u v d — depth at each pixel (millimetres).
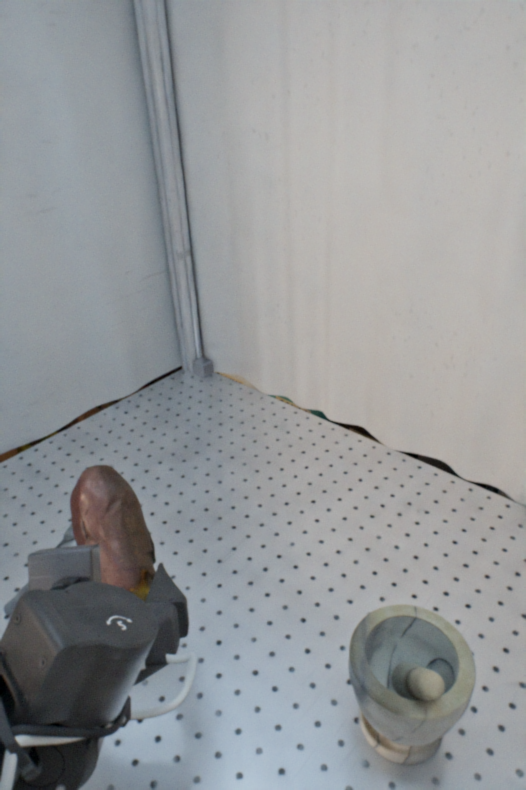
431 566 649
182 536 703
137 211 896
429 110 603
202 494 768
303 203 770
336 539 690
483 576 634
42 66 718
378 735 477
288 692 528
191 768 475
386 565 653
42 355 849
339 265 772
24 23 689
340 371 856
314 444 859
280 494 763
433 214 654
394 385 786
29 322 815
